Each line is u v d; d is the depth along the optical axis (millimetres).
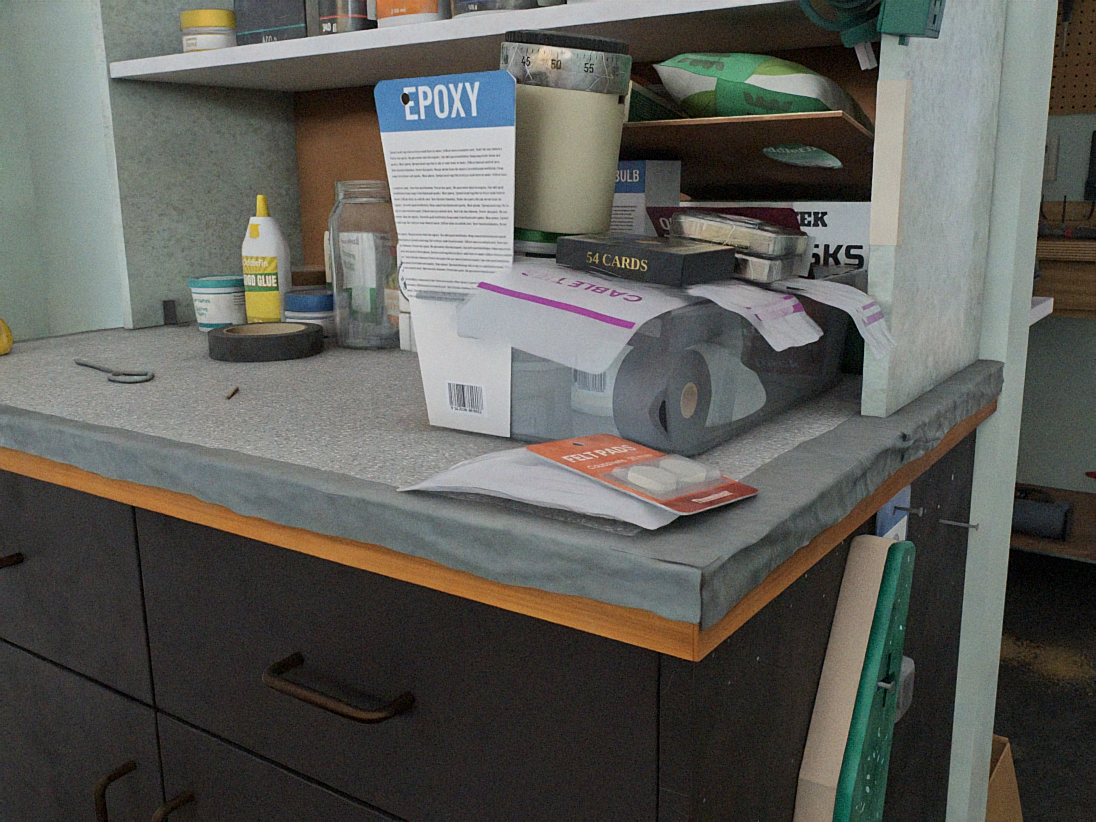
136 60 1124
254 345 980
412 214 667
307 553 604
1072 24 2593
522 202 659
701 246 620
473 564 523
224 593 705
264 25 1053
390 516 553
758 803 589
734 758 551
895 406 737
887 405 721
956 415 801
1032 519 2433
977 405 864
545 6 873
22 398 831
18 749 930
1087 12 2569
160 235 1230
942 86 743
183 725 766
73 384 887
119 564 774
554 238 674
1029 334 2805
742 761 561
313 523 592
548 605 506
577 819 558
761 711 576
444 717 603
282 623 674
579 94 635
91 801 869
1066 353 2761
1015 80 894
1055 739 1949
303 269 1285
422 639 601
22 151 1779
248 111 1314
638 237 649
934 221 766
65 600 831
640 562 464
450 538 531
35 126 1762
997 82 878
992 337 944
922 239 745
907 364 750
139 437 697
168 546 733
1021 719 2022
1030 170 936
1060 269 2259
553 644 544
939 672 939
